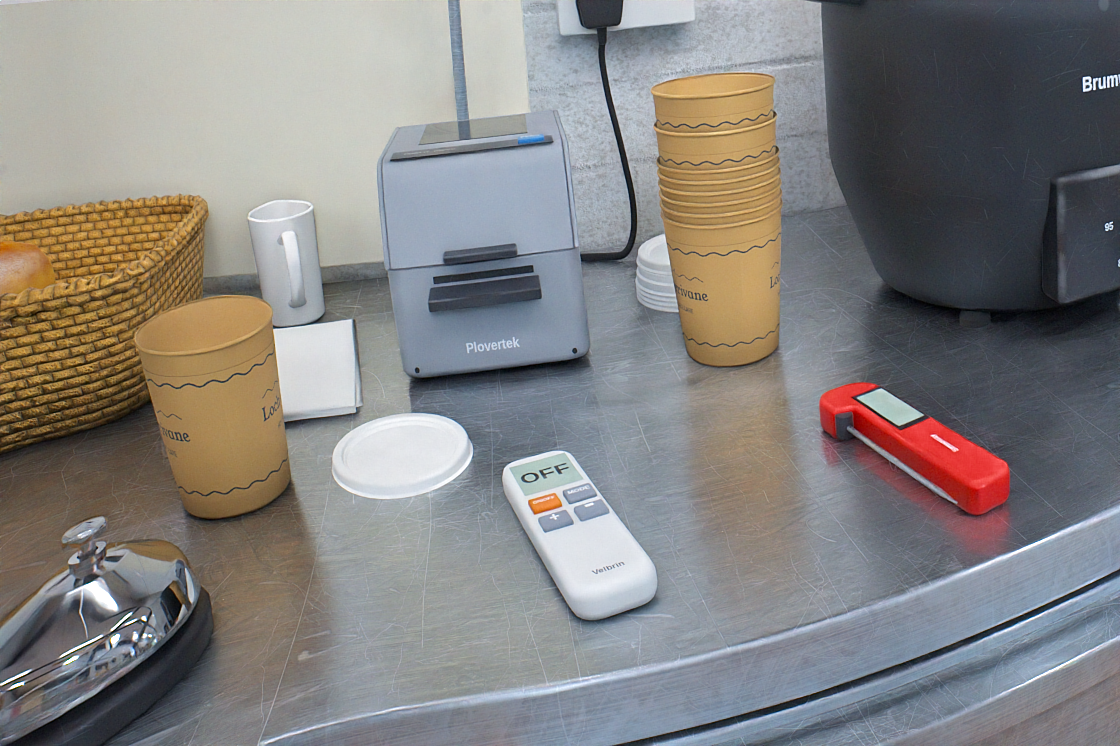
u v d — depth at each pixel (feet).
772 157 2.352
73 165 2.364
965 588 1.478
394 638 1.250
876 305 2.676
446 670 1.197
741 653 1.317
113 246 2.346
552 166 2.356
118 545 1.154
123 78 2.430
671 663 1.275
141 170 2.461
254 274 2.771
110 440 1.743
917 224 2.436
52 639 1.042
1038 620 1.556
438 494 1.698
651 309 2.718
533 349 2.290
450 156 2.286
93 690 1.040
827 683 1.380
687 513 1.690
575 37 3.240
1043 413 1.991
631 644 1.309
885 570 1.500
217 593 1.294
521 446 1.921
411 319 2.167
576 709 1.210
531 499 1.584
